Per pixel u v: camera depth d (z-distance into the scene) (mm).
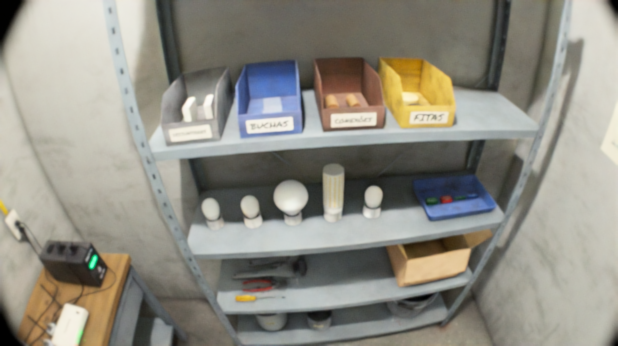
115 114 972
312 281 1313
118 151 1069
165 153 706
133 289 1067
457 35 922
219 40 878
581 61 732
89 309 831
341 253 1437
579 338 728
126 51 839
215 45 886
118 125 1001
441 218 1023
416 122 740
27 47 704
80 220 1273
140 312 1621
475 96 949
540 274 1066
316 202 1136
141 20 786
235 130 762
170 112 738
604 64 617
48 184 1098
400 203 1118
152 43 843
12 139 820
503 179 1369
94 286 918
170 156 713
